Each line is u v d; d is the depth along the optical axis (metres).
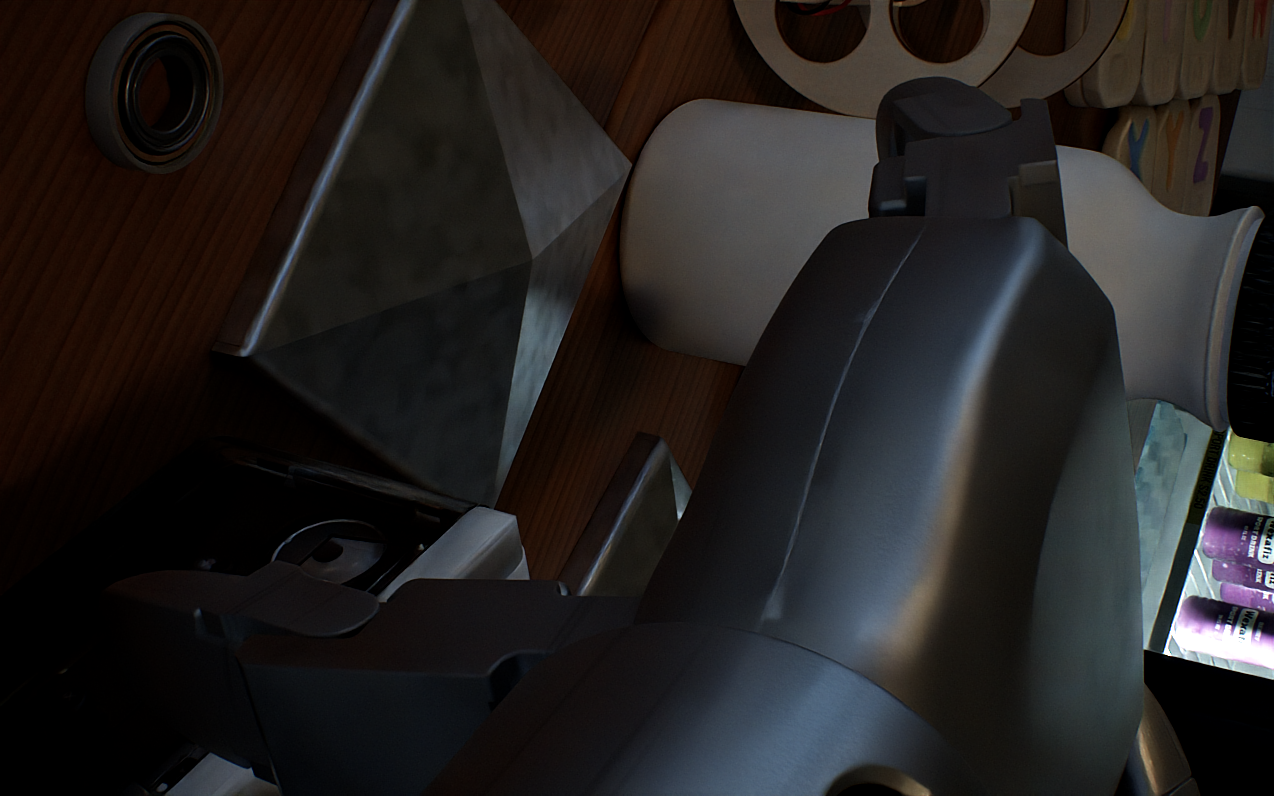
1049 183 0.247
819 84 0.517
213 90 0.356
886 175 0.266
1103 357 0.216
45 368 0.339
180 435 0.374
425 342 0.408
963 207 0.234
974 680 0.178
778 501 0.188
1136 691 0.236
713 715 0.156
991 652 0.180
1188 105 0.945
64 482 0.348
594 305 0.502
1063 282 0.213
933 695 0.173
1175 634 2.343
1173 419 2.739
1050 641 0.194
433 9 0.399
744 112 0.504
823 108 0.598
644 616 0.187
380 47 0.393
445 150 0.403
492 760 0.157
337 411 0.400
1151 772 0.446
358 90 0.390
